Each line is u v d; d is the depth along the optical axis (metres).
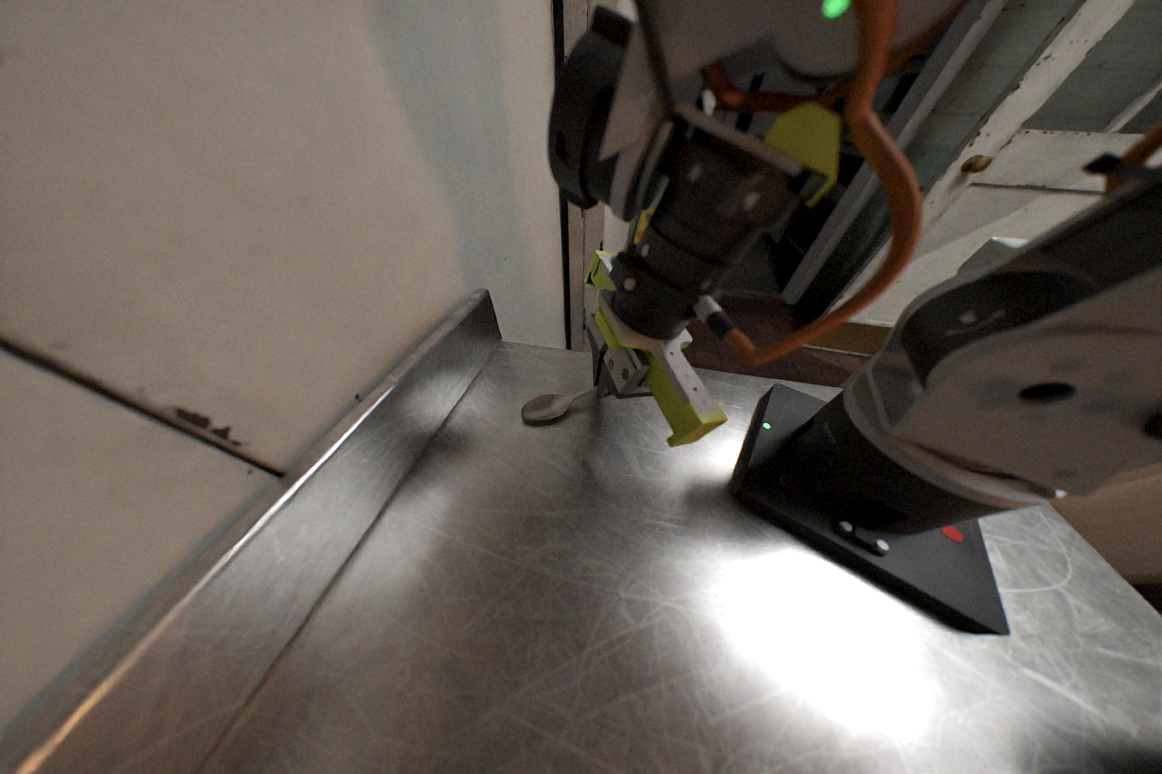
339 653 0.141
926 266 1.314
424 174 0.200
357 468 0.164
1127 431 0.100
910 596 0.162
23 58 0.070
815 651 0.146
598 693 0.134
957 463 0.140
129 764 0.095
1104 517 0.593
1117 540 0.640
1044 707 0.135
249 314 0.120
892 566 0.162
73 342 0.083
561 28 0.367
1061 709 0.134
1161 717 0.134
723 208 0.108
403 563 0.169
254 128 0.112
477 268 0.287
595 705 0.131
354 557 0.170
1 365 0.074
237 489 0.126
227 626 0.115
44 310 0.078
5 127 0.070
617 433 0.241
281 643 0.138
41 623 0.085
